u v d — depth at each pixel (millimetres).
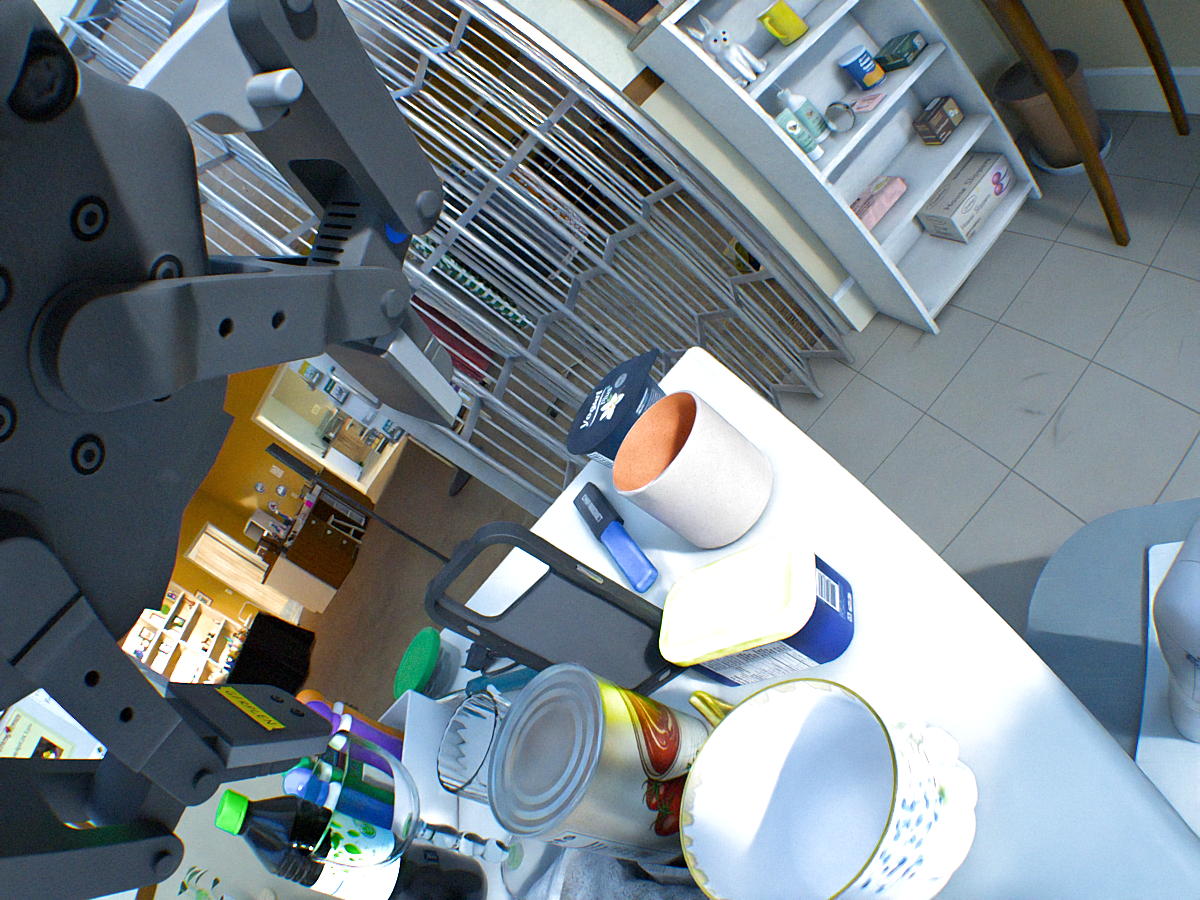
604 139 5310
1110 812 122
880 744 204
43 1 677
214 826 1472
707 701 204
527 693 257
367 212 91
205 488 8127
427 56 999
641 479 411
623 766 198
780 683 178
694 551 410
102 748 1321
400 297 96
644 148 1177
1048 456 905
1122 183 971
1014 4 645
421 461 6044
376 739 455
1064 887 118
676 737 225
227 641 6433
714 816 179
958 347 1244
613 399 521
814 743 205
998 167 1200
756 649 266
